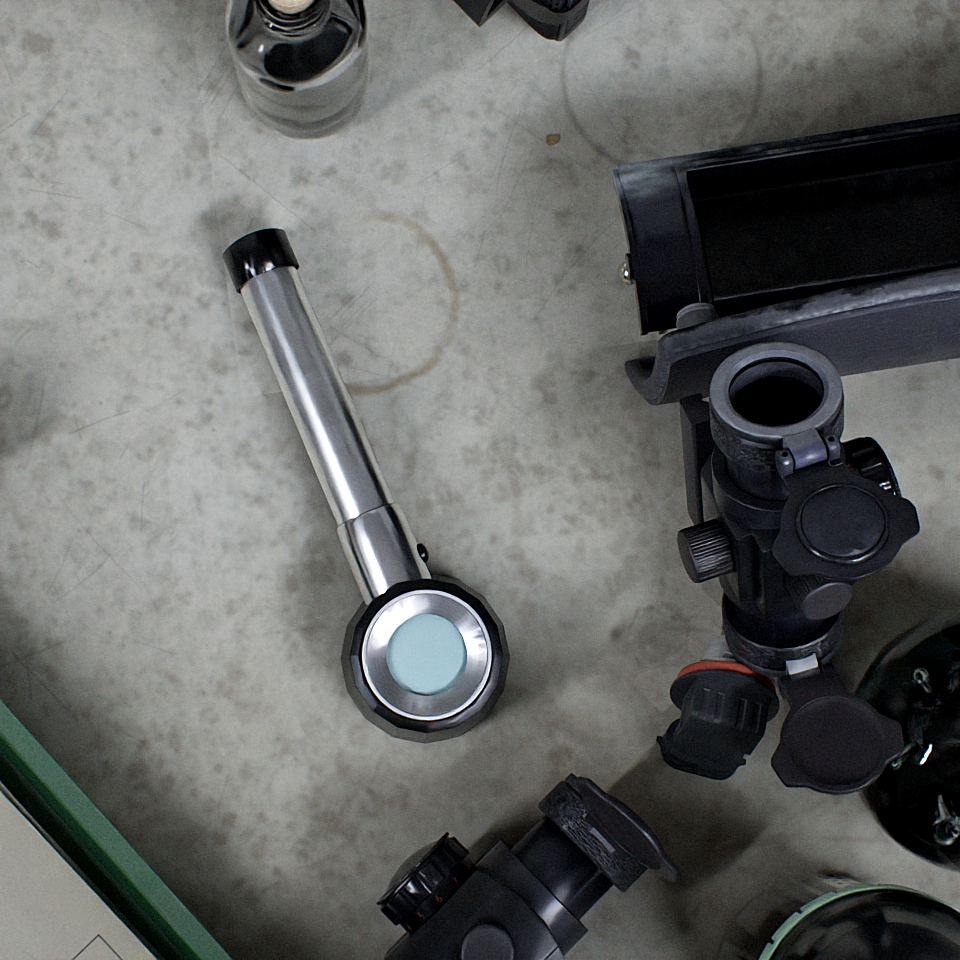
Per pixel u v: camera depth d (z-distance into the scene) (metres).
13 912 0.680
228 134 0.716
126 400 0.707
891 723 0.651
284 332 0.688
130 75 0.717
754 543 0.621
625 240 0.717
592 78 0.722
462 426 0.710
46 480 0.704
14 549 0.701
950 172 0.720
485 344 0.712
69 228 0.712
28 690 0.697
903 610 0.708
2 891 0.680
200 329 0.710
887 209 0.719
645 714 0.703
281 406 0.708
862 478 0.589
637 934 0.696
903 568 0.710
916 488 0.712
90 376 0.707
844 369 0.659
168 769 0.696
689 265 0.657
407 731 0.681
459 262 0.715
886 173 0.720
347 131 0.717
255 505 0.705
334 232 0.714
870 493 0.584
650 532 0.708
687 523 0.709
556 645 0.704
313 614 0.702
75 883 0.681
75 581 0.701
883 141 0.687
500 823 0.698
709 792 0.701
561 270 0.715
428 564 0.705
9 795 0.684
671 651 0.705
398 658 0.666
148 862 0.693
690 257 0.657
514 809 0.698
